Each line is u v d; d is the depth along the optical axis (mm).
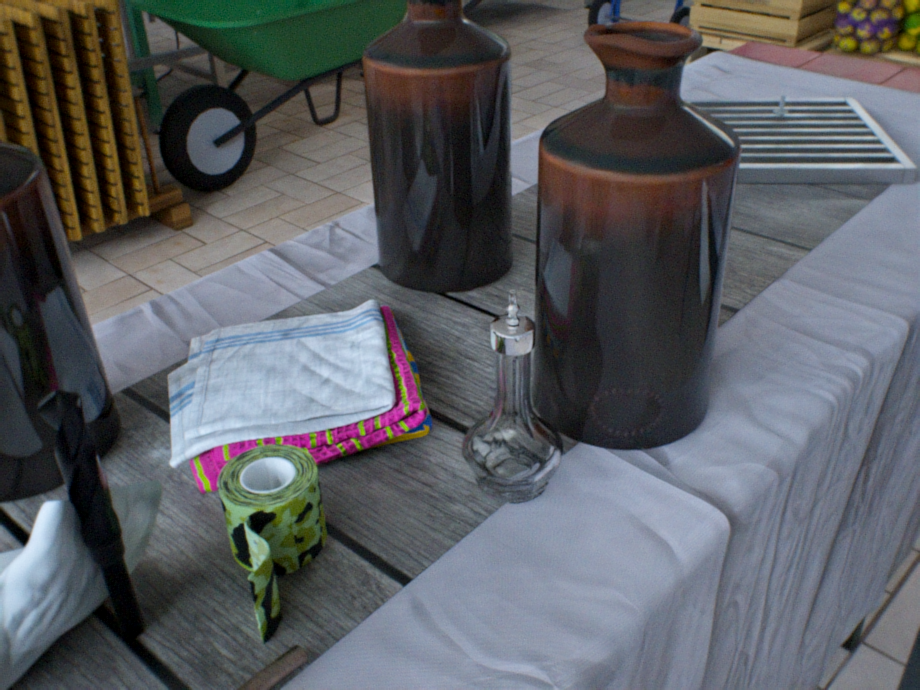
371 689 450
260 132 3473
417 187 735
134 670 462
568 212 529
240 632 481
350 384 631
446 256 765
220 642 476
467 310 759
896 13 3527
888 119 1131
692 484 566
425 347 713
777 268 808
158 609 496
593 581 503
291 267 833
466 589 503
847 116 1090
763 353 694
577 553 523
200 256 2594
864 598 1070
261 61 2750
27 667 443
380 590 503
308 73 2877
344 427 597
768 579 667
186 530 547
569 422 604
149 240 2692
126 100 2402
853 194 939
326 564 521
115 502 470
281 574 513
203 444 581
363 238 881
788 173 960
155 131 3487
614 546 525
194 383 656
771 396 644
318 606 495
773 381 661
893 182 957
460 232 755
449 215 745
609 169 502
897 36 3905
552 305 573
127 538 481
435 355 703
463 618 486
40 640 436
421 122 704
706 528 533
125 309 2347
